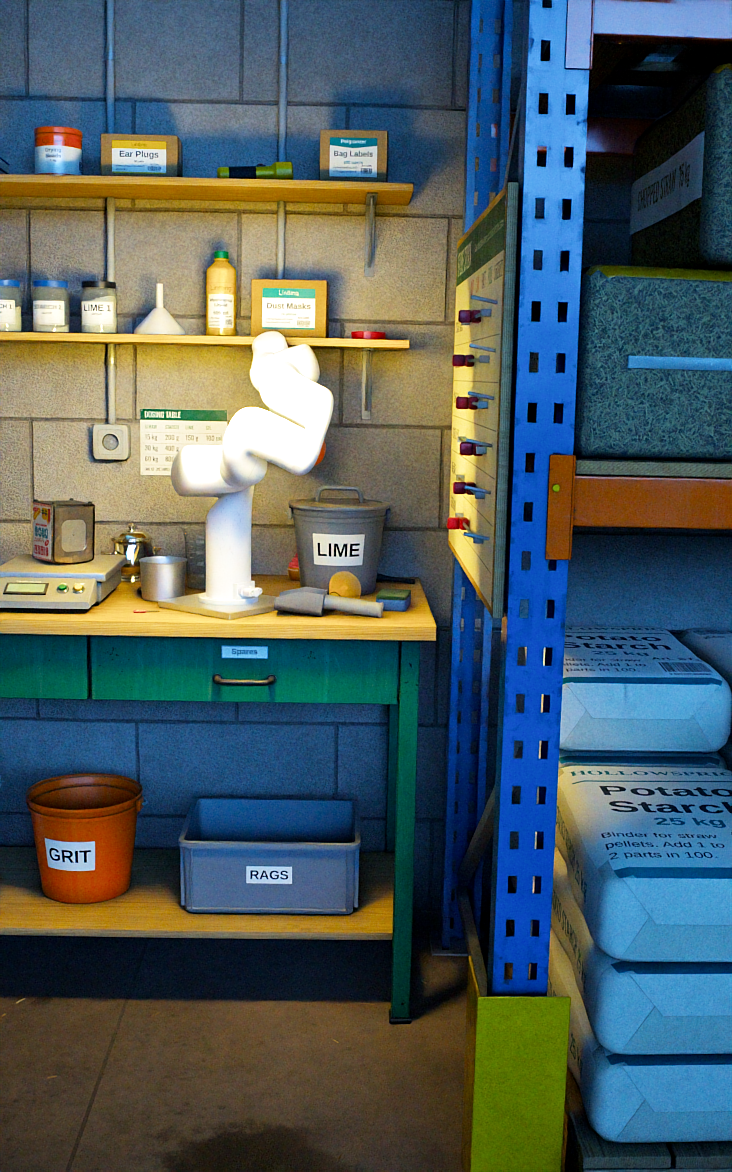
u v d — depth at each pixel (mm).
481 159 2807
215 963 2947
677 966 1985
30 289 2988
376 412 3061
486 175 2813
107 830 2783
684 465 1919
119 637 2543
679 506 1931
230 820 3030
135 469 3064
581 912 2199
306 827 3038
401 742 2592
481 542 2103
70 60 2908
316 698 2576
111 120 2903
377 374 3046
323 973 2912
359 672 2570
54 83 2915
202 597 2633
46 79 2913
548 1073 2017
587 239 3011
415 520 3106
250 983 2854
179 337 2781
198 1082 2443
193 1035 2619
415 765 2601
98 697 2561
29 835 3203
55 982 2830
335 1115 2344
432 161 2971
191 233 2980
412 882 2642
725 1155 2004
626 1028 1981
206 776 3193
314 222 2985
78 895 2800
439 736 3195
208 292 2864
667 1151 2013
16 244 2971
